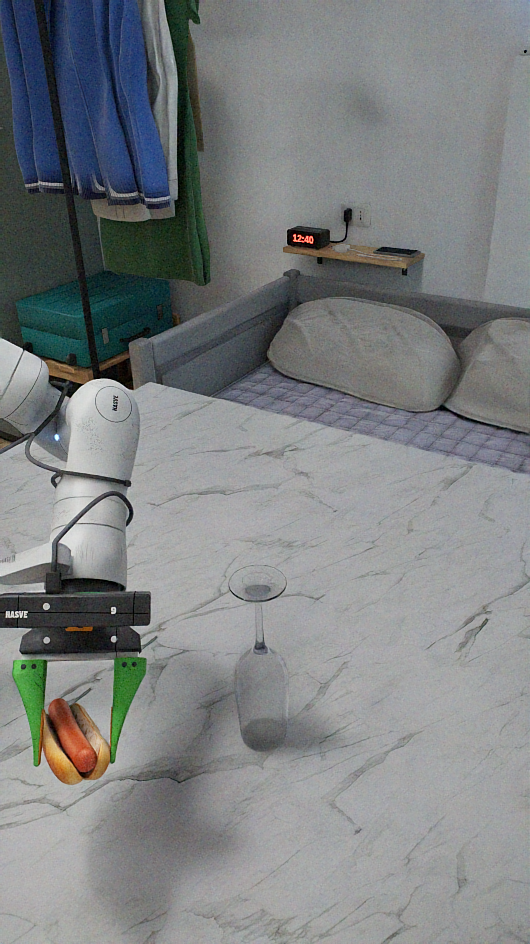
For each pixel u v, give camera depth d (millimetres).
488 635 988
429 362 2322
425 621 1015
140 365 2232
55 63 2190
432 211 2538
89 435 717
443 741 845
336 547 1166
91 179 2322
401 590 1072
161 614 1043
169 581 1106
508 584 1077
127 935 677
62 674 952
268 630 1009
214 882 715
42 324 3011
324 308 2574
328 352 2469
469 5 2224
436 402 2345
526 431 2188
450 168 2446
